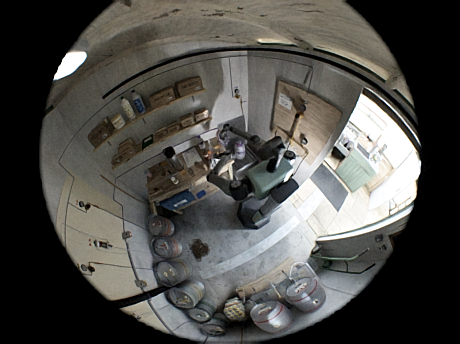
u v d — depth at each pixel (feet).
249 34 2.216
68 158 1.050
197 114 3.781
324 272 2.170
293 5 0.384
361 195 4.510
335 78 1.419
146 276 1.855
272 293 2.371
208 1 0.537
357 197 4.572
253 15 0.908
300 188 6.208
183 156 4.921
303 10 0.403
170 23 1.014
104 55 0.866
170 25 1.107
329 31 0.570
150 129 3.635
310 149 3.042
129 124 2.494
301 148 3.397
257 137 3.195
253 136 3.217
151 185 4.026
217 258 4.135
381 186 3.044
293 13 0.568
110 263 0.939
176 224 5.395
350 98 1.320
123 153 2.957
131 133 3.233
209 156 4.815
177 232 5.073
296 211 5.324
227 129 3.853
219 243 4.697
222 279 3.293
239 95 4.517
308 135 2.919
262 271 3.434
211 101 4.261
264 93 3.902
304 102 2.534
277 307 1.025
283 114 3.513
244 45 3.063
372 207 3.160
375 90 0.651
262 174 2.189
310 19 0.536
